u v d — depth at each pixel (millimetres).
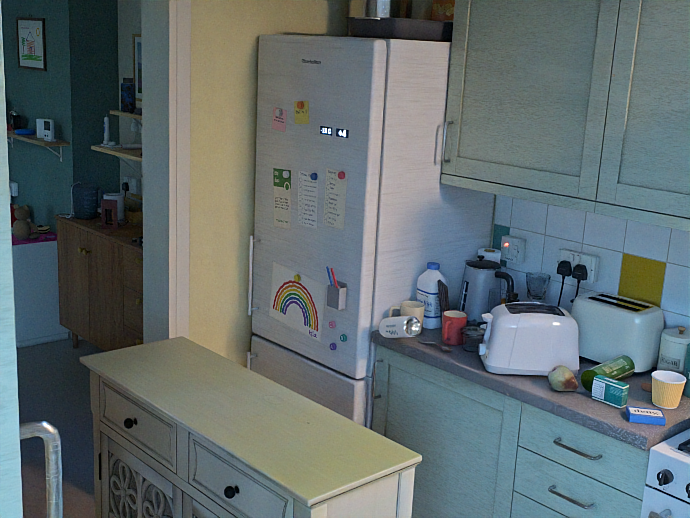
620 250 2862
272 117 3086
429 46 2823
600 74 2491
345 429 2146
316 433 2116
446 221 3062
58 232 5050
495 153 2810
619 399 2370
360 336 2895
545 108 2650
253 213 3262
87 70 5051
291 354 3180
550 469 2470
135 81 5034
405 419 2896
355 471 1937
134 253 4411
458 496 2760
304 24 3236
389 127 2780
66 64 5005
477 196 3147
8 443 483
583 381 2488
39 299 5192
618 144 2476
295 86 2971
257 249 3251
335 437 2100
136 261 4323
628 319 2595
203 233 3131
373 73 2691
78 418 4284
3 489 487
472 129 2867
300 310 3104
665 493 2206
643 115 2418
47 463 534
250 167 3208
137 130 5022
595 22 2491
